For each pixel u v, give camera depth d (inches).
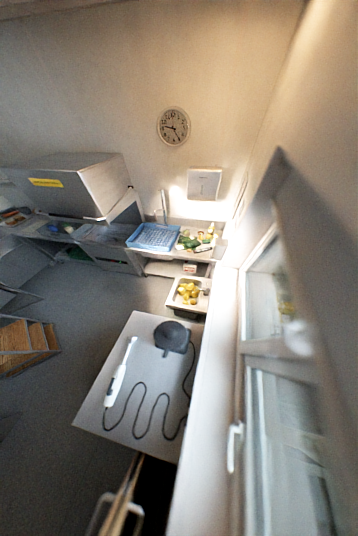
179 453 26.82
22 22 33.50
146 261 95.58
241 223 31.45
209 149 46.85
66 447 48.41
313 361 9.13
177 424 29.28
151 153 51.43
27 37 35.22
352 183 6.44
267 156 23.03
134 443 27.74
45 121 49.81
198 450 22.53
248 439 20.86
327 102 10.08
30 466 45.97
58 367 63.59
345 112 8.05
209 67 33.43
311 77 13.92
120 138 49.46
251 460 19.61
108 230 87.66
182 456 22.18
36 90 43.31
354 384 7.06
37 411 54.39
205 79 35.02
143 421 29.66
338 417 7.13
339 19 11.43
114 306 82.70
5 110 49.49
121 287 91.41
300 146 12.44
